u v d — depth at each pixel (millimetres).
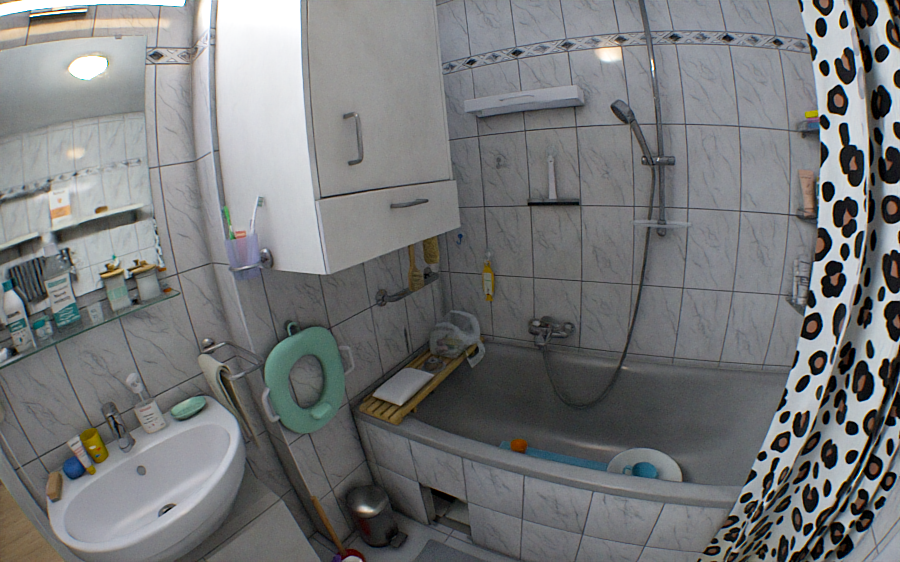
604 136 1173
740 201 979
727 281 1073
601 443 1390
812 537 391
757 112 851
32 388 398
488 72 1311
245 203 736
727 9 772
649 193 1151
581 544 884
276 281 955
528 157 1344
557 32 1125
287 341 955
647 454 1179
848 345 423
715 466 1044
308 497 1080
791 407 513
